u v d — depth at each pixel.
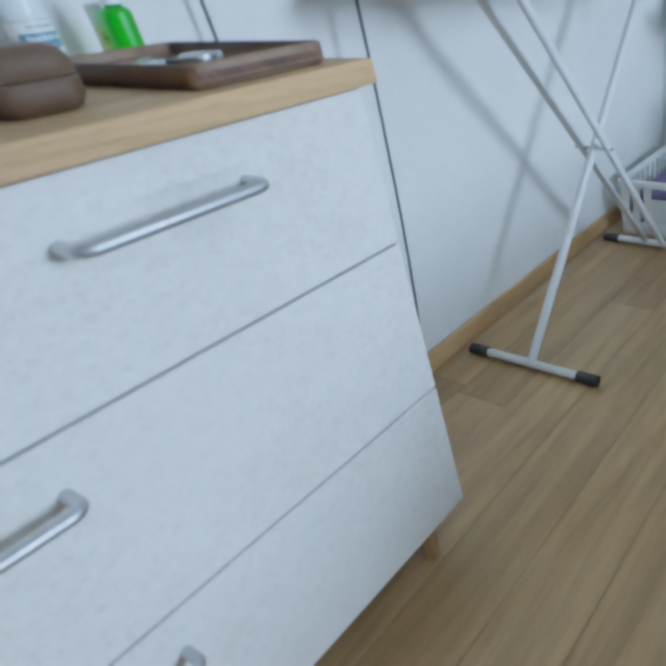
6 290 0.431
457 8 1.353
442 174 1.426
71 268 0.462
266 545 0.678
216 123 0.517
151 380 0.535
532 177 1.758
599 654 0.896
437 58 1.333
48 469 0.477
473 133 1.491
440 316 1.532
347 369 0.726
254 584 0.675
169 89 0.552
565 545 1.063
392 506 0.854
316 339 0.676
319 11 1.064
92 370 0.489
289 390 0.660
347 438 0.750
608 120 2.090
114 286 0.490
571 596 0.979
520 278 1.819
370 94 1.198
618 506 1.129
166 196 0.510
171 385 0.547
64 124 0.444
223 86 0.545
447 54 1.357
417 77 1.294
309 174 0.624
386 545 0.861
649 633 0.917
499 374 1.509
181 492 0.577
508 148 1.628
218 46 0.695
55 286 0.456
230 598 0.651
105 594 0.536
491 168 1.583
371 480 0.804
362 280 0.716
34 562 0.483
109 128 0.450
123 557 0.543
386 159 1.269
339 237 0.674
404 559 0.904
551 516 1.120
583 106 1.371
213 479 0.604
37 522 0.479
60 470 0.485
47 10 0.748
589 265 1.989
